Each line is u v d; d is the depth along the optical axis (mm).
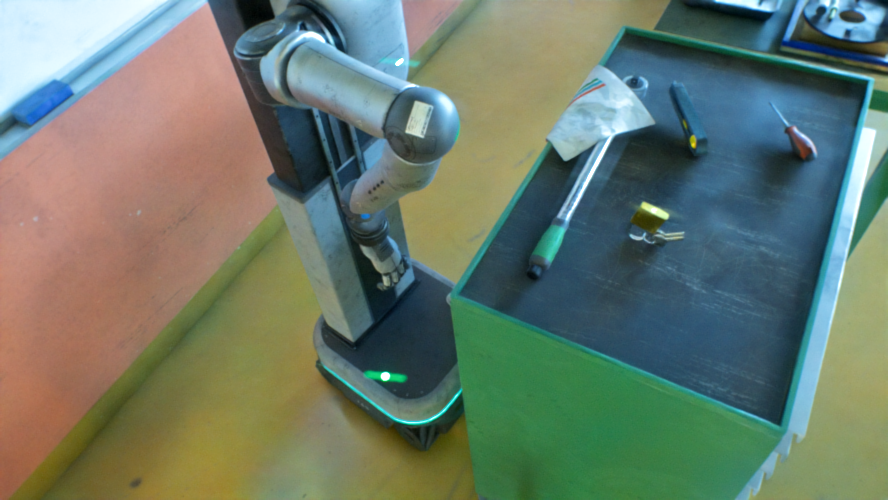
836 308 1984
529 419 1128
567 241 1011
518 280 974
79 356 1791
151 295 1951
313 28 936
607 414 972
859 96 1155
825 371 1861
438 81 2866
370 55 1012
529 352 955
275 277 2260
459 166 2520
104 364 1879
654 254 981
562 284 962
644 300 932
